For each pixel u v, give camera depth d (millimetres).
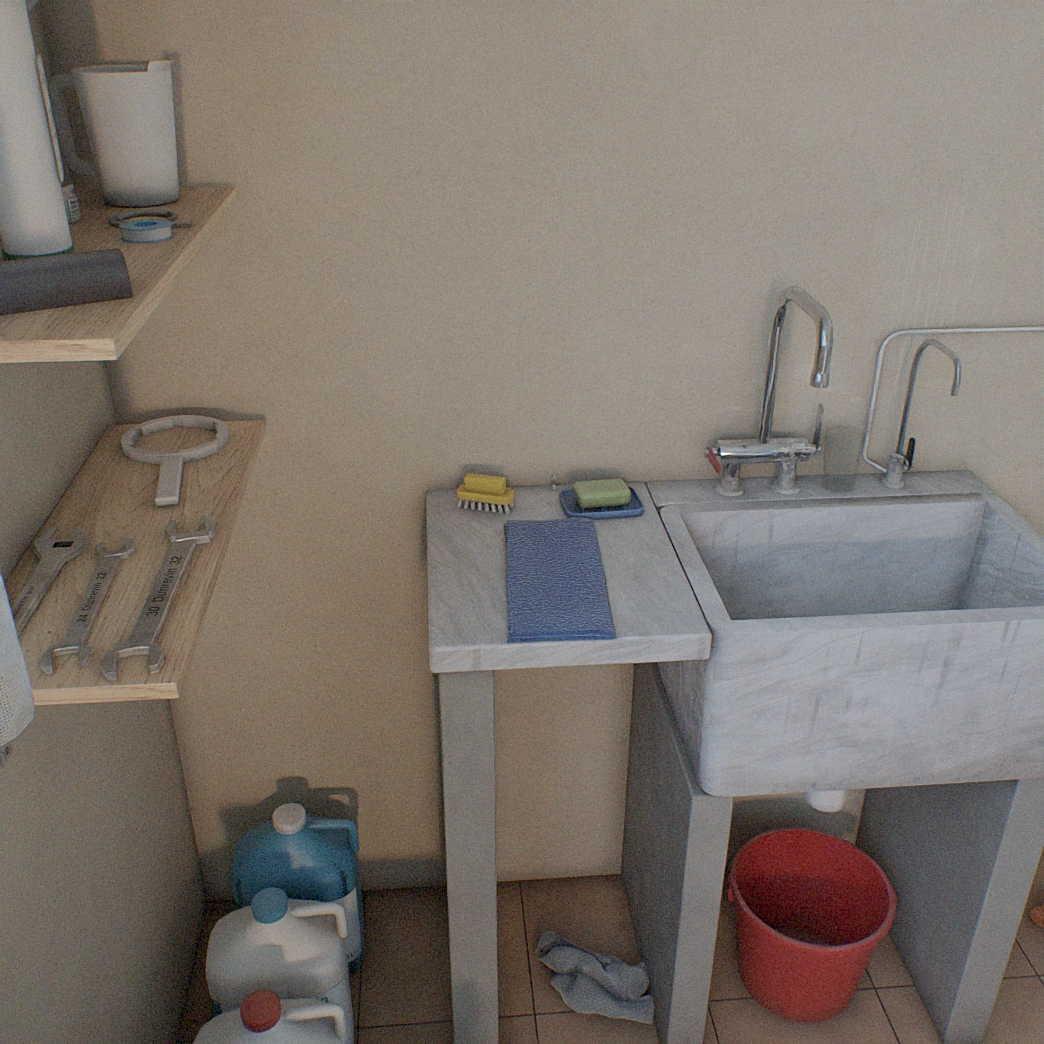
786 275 1553
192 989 1848
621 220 1494
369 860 2013
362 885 2041
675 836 1567
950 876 1707
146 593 1115
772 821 2060
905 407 1617
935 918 1766
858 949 1669
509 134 1427
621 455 1664
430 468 1645
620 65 1399
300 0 1330
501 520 1566
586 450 1655
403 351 1554
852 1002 1830
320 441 1608
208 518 1247
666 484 1676
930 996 1796
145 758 1642
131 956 1532
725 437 1666
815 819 2068
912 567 1668
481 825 1438
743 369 1615
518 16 1361
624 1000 1821
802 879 1924
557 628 1291
